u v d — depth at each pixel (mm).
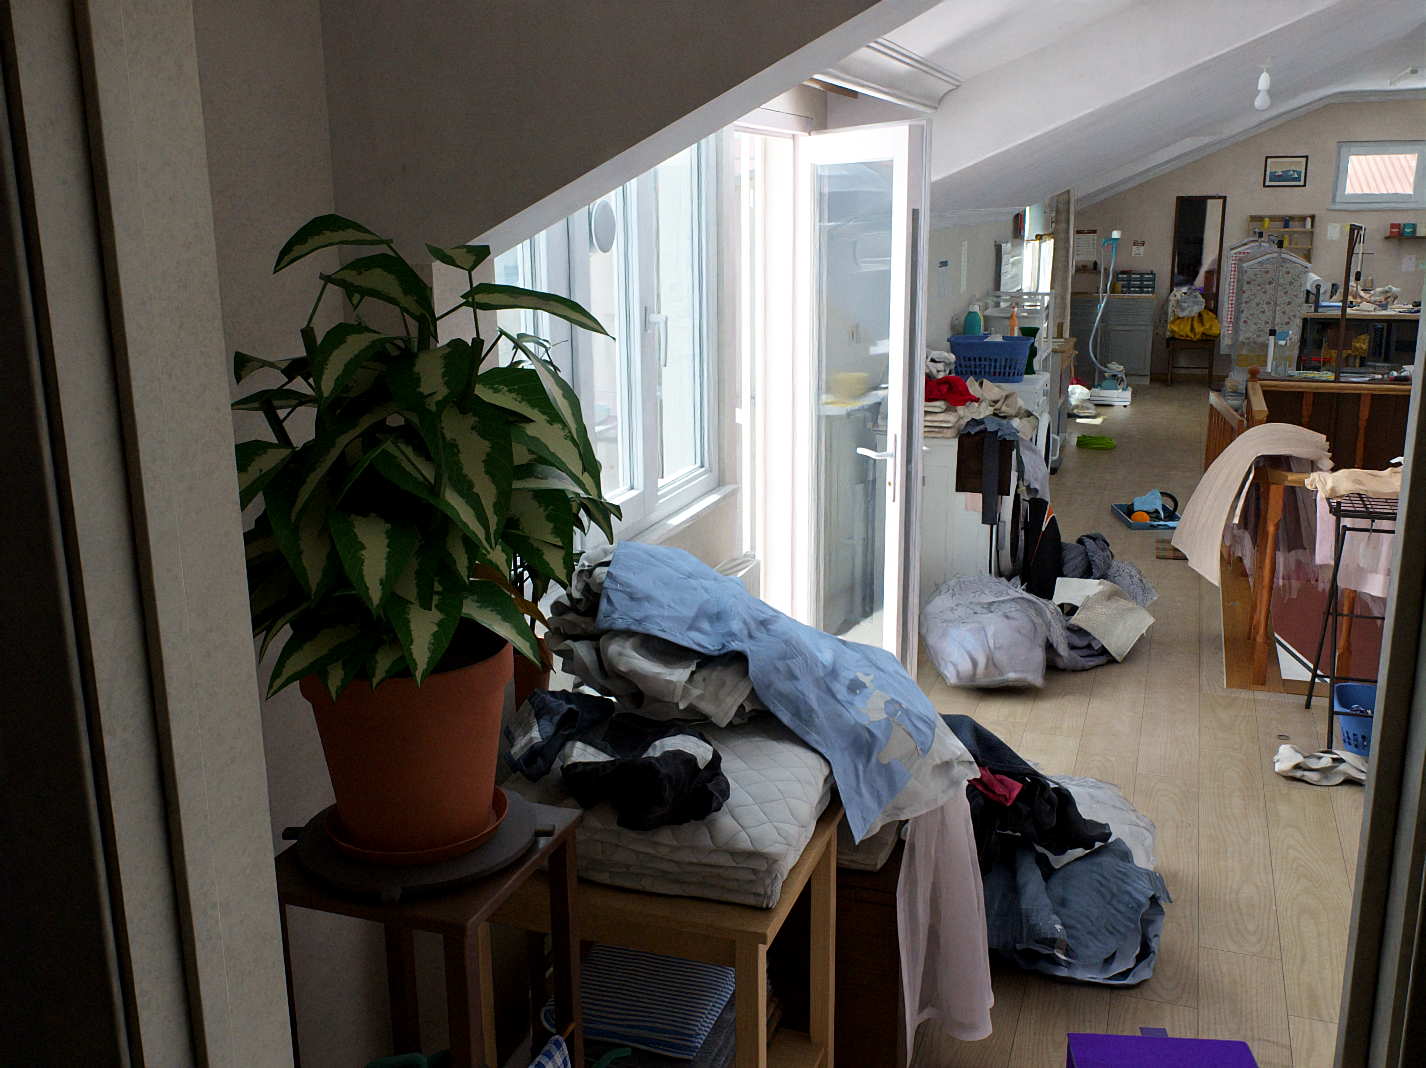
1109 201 13235
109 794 904
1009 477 5341
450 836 1755
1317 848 3764
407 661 1476
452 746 1709
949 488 5460
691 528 3779
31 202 812
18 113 800
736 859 2045
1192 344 12800
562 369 2929
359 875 1708
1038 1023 2977
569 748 2128
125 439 890
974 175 5213
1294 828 3884
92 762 899
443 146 2029
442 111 2017
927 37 3664
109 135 847
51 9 812
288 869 1778
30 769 907
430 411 1570
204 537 973
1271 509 4851
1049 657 5194
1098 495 8253
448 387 1578
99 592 882
